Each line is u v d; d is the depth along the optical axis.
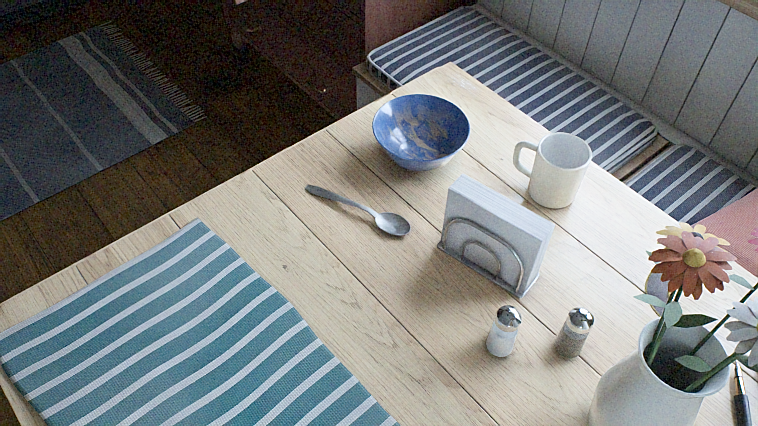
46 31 2.588
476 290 0.958
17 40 2.549
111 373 0.864
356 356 0.888
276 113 2.310
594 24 1.659
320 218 1.038
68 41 2.539
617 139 1.527
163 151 2.184
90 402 0.839
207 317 0.920
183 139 2.221
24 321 0.910
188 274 0.964
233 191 1.071
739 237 1.221
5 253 1.914
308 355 0.884
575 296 0.954
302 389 0.855
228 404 0.841
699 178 1.447
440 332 0.914
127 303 0.932
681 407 0.688
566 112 1.577
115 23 2.628
